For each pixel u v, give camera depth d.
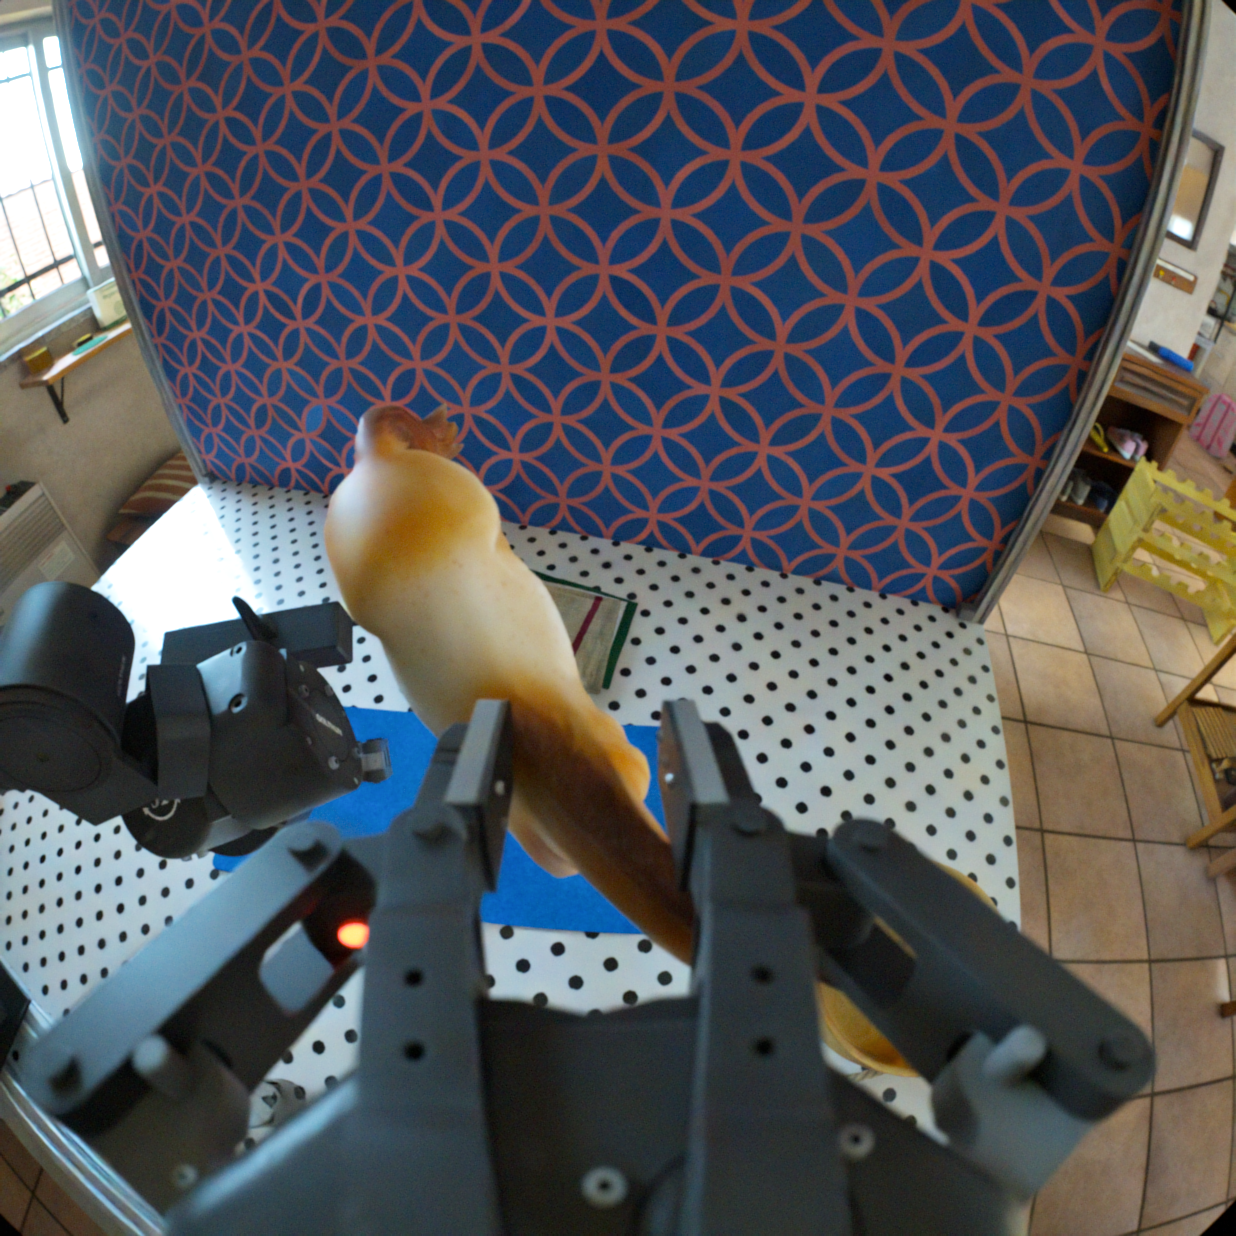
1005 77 0.258
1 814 0.423
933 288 0.413
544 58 0.352
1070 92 0.242
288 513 0.809
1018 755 1.256
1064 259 0.345
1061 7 0.192
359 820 0.475
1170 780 1.136
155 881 0.410
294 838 0.072
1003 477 0.515
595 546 0.739
